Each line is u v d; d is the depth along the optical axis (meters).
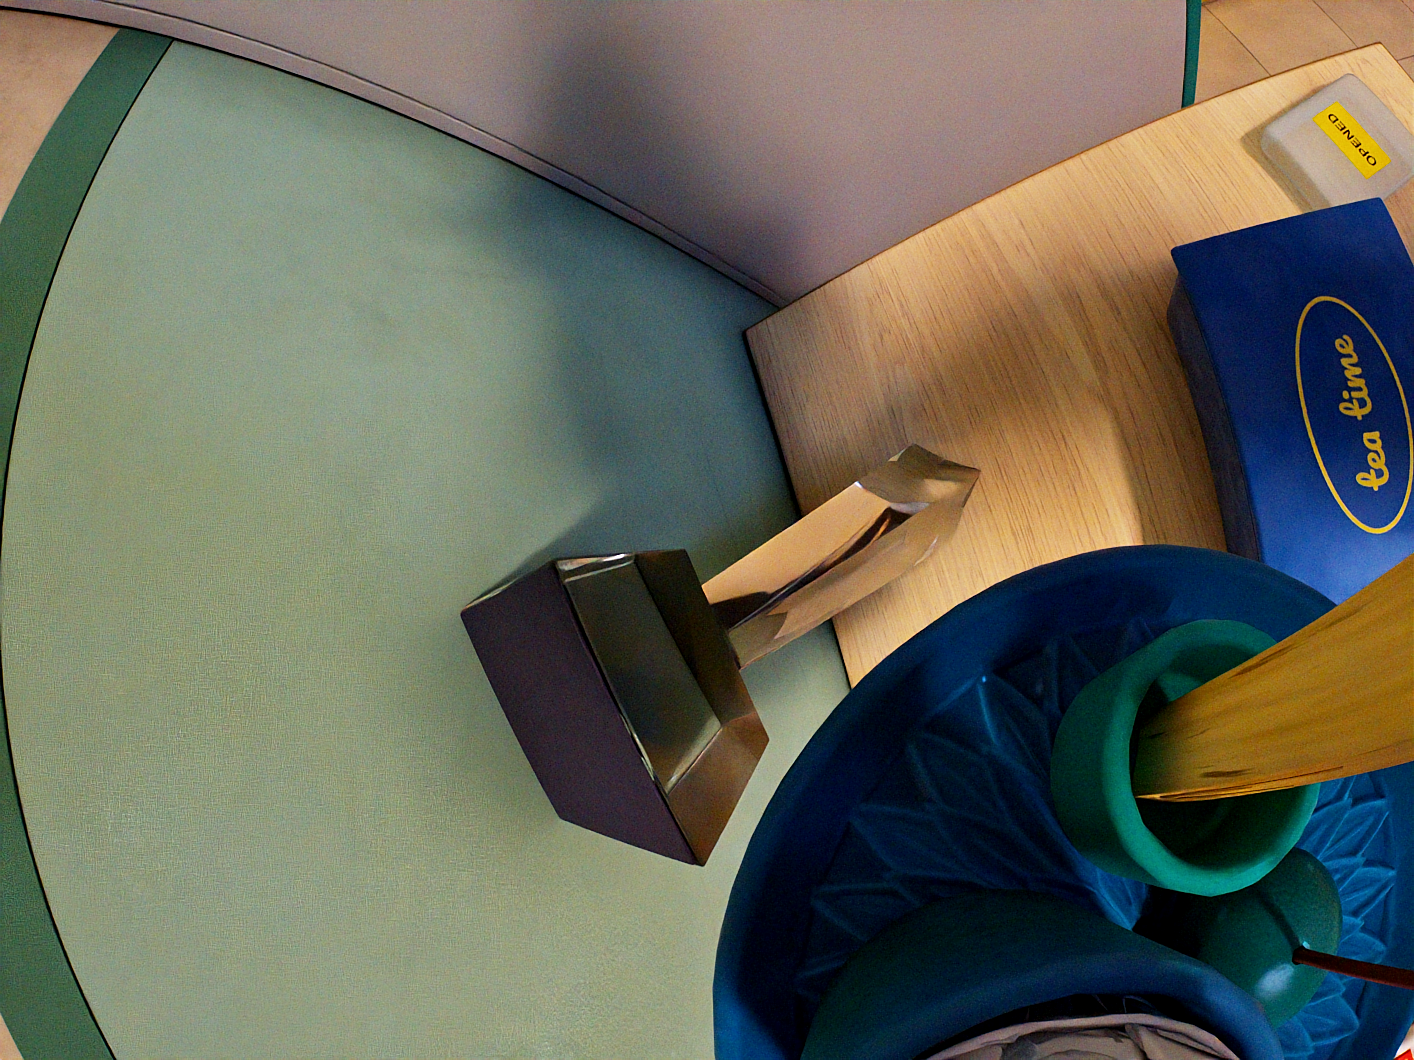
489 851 0.155
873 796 0.082
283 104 0.158
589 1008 0.152
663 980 0.181
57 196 0.076
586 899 0.174
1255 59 0.610
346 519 0.156
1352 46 0.449
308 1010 0.087
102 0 0.064
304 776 0.119
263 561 0.130
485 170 0.257
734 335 0.426
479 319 0.228
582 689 0.131
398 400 0.184
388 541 0.167
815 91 0.279
